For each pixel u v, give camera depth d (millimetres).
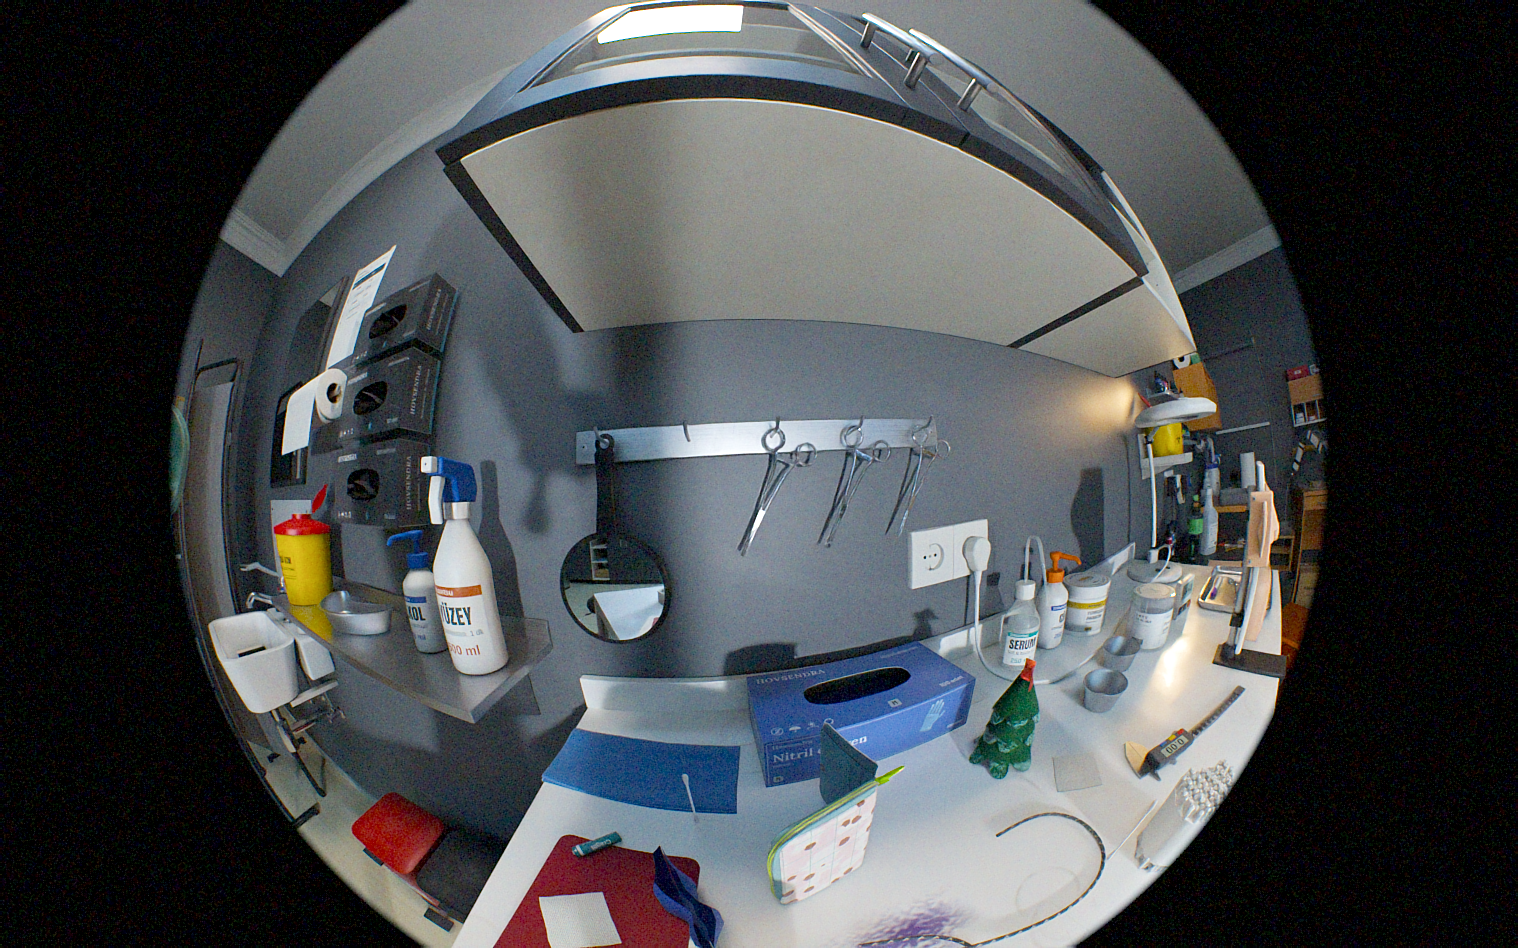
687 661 371
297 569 165
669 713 344
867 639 394
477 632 239
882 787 190
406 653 212
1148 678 133
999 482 433
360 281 340
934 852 99
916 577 396
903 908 56
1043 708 209
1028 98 377
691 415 396
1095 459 472
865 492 409
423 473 330
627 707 341
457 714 163
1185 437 513
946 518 418
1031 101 384
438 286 314
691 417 396
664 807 182
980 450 433
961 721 244
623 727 305
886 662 332
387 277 354
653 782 213
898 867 96
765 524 394
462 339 371
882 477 413
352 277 336
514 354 379
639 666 364
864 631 394
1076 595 328
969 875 63
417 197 370
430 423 345
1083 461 465
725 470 394
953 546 405
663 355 398
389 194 357
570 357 387
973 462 430
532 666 292
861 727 230
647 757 250
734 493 393
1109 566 443
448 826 240
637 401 391
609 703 339
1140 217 575
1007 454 439
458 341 370
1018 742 156
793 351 415
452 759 295
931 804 151
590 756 237
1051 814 75
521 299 385
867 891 80
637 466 385
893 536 408
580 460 365
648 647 367
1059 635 313
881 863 104
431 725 299
